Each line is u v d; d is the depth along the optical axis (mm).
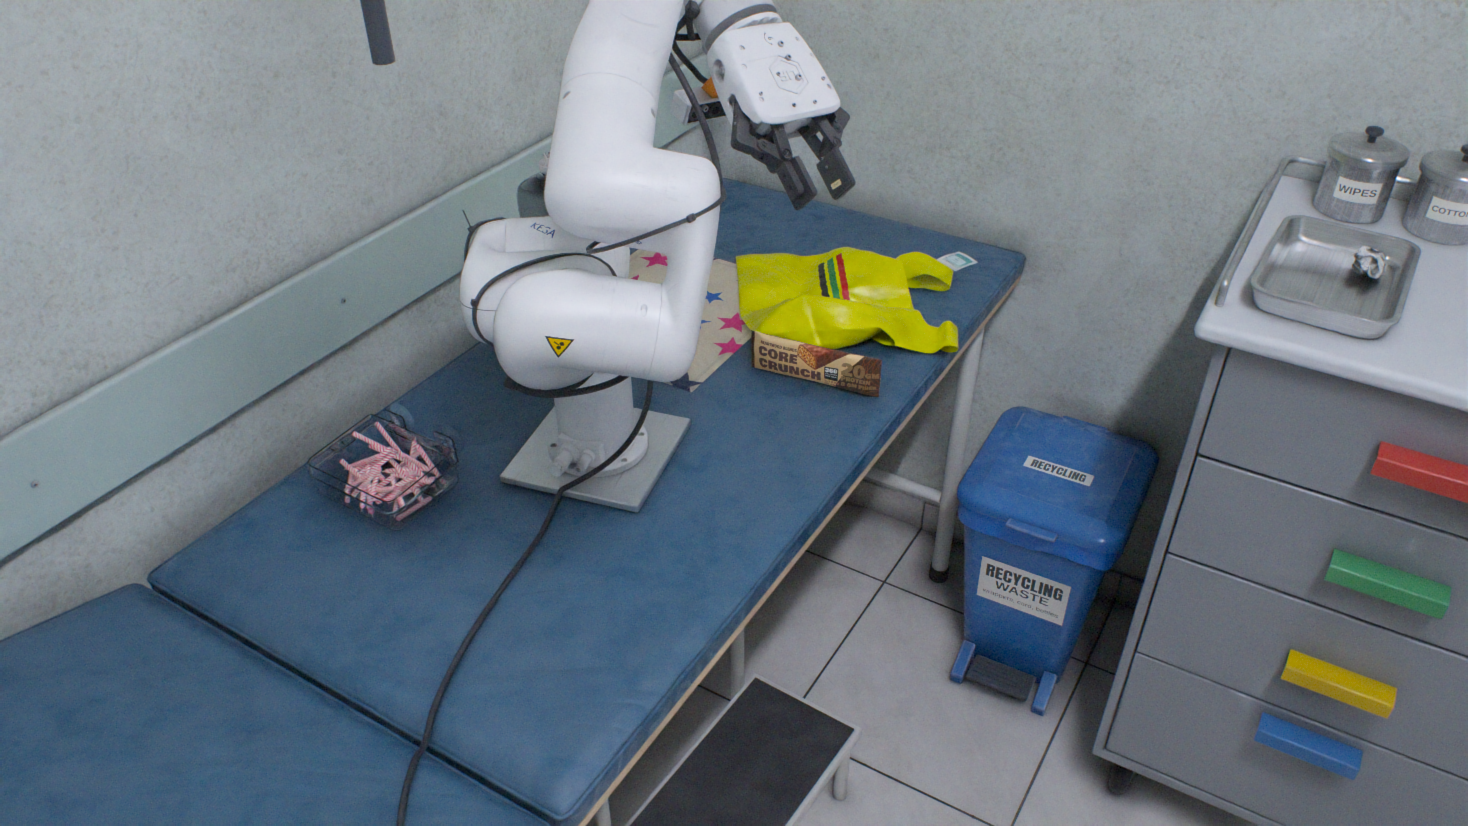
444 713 1090
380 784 1004
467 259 1131
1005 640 1964
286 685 1111
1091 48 1645
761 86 1000
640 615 1192
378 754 1039
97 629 1148
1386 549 1295
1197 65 1579
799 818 1603
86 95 1062
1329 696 1403
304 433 1441
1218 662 1510
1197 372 1826
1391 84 1463
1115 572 2122
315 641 1166
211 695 1082
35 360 1100
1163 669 1567
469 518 1321
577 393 1025
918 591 2183
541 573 1247
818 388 1528
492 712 1090
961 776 1843
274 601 1212
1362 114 1500
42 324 1094
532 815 1008
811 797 1624
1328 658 1414
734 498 1344
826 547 2285
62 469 1146
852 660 2045
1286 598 1401
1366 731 1441
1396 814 1485
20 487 1112
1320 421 1257
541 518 1321
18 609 1166
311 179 1325
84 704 1047
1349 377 1194
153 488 1266
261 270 1303
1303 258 1359
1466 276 1329
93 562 1228
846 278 1708
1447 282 1318
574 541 1288
